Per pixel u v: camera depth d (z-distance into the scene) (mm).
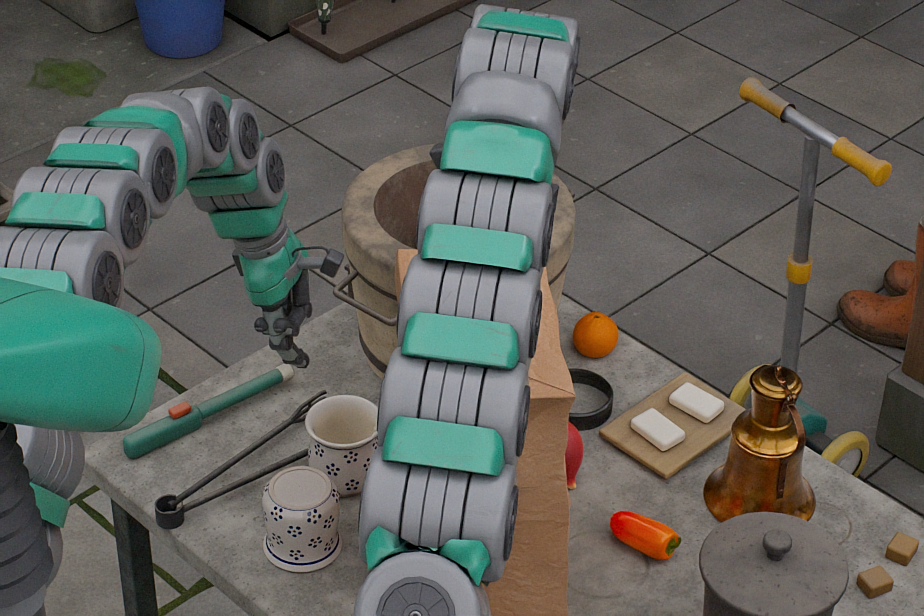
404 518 1428
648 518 2243
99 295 1652
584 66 4417
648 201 4008
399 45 4475
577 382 2484
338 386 2474
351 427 2349
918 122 4270
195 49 4402
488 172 1524
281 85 4331
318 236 3893
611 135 4197
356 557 2240
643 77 4386
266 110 4258
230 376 2486
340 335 2554
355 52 4414
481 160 1527
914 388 3314
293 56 4428
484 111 1547
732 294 3770
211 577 2240
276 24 4479
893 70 4431
